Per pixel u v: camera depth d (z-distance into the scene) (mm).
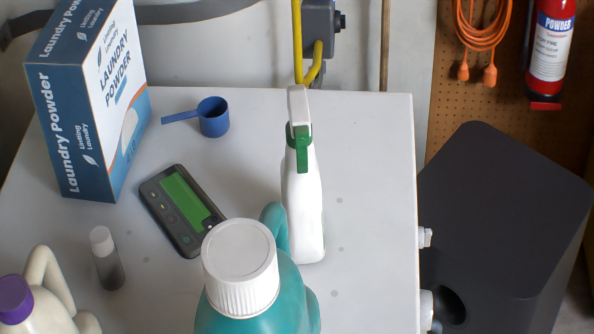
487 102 2096
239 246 638
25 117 1453
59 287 793
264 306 643
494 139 1746
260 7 1391
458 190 1642
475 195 1629
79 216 1075
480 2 1892
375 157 1125
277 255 699
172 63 1407
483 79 1982
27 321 670
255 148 1151
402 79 2081
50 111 993
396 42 2005
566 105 2065
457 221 1582
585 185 1627
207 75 1428
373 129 1166
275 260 637
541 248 1515
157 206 1065
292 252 979
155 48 1392
